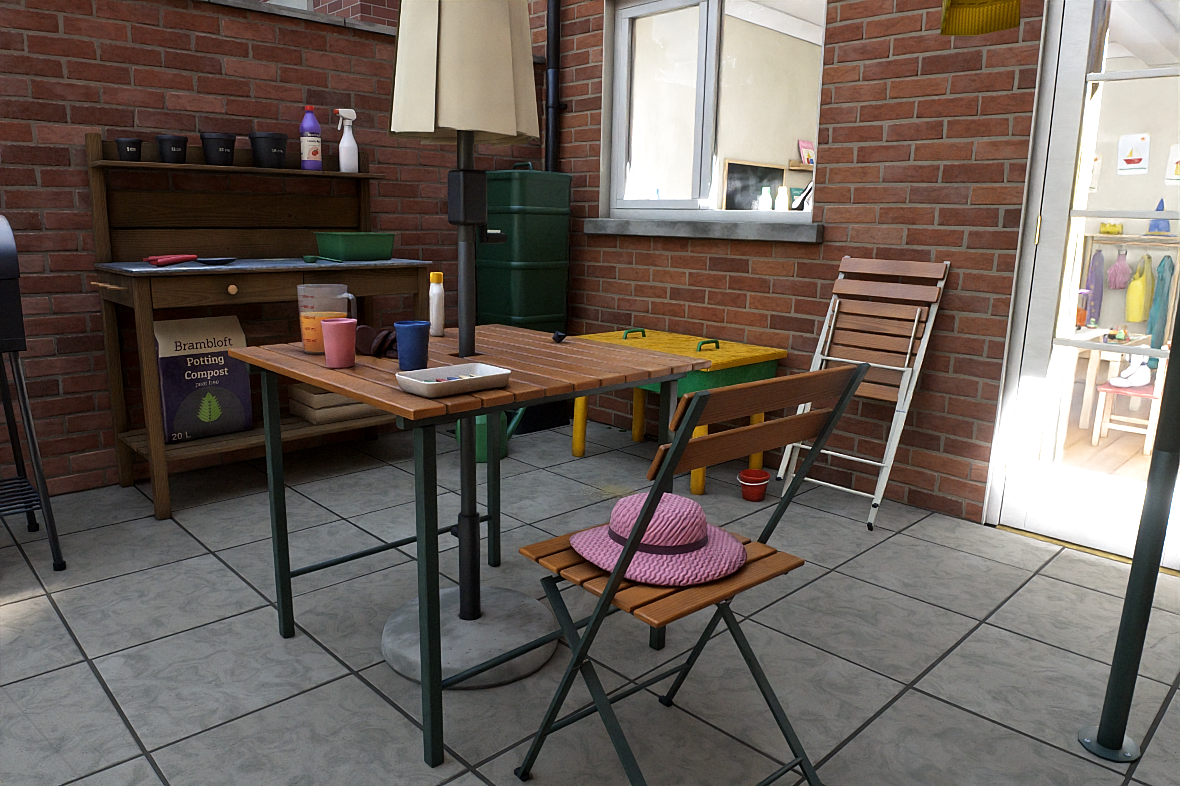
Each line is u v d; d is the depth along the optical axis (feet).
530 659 6.105
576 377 5.252
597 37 12.759
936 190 9.297
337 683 5.937
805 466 4.563
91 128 9.262
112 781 4.786
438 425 13.481
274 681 5.932
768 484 10.787
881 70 9.557
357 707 5.648
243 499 9.746
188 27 9.793
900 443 10.044
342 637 6.594
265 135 10.135
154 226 9.833
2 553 7.973
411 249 12.585
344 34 11.214
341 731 5.372
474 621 6.430
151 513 9.189
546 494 10.204
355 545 8.475
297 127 10.985
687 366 5.844
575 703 5.775
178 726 5.352
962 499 9.576
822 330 10.119
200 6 9.844
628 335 11.924
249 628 6.697
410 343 5.268
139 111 9.586
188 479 10.424
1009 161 8.685
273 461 6.214
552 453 12.007
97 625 6.639
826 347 9.978
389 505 9.679
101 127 9.337
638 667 6.268
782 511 4.778
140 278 8.418
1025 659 6.447
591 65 12.933
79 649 6.266
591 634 4.231
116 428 9.849
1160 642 6.713
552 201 12.673
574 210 13.659
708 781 4.972
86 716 5.409
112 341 9.652
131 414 10.120
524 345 6.540
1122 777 4.999
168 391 9.342
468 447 6.162
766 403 3.912
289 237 11.065
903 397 9.164
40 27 8.721
